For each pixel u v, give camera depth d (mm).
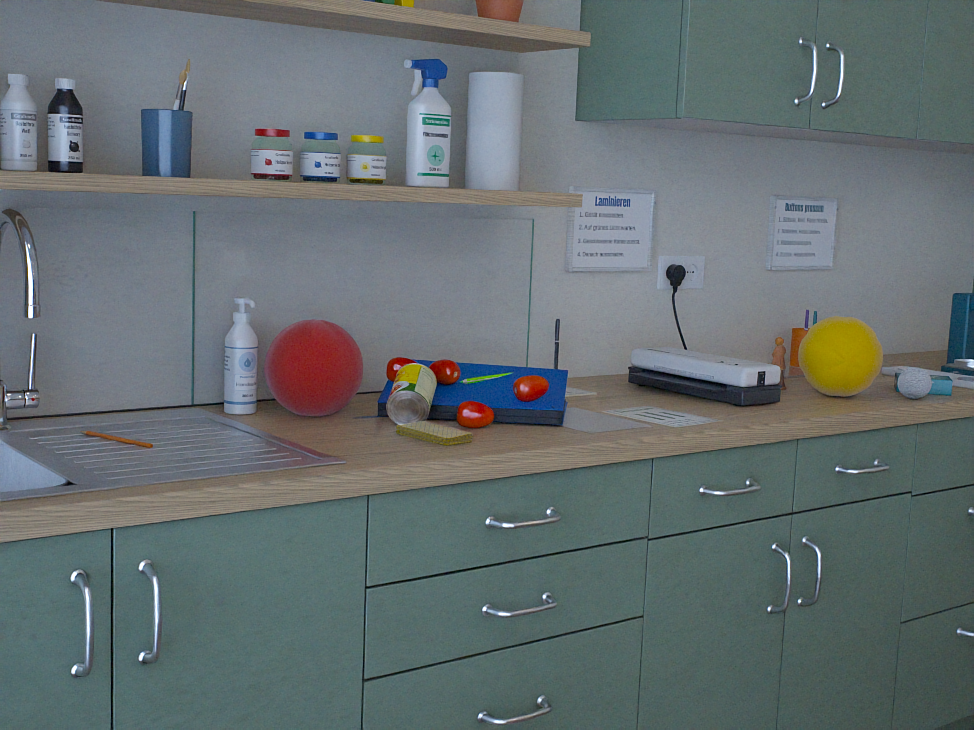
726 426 2442
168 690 1813
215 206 2405
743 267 3306
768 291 3376
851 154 3507
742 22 2714
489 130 2580
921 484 2864
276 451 2049
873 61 2992
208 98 2368
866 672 2832
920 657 2954
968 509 2993
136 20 2268
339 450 2079
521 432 2297
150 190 2096
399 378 2324
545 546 2208
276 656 1912
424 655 2081
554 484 2202
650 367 2870
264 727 1916
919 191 3715
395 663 2047
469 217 2761
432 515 2053
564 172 2904
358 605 1989
